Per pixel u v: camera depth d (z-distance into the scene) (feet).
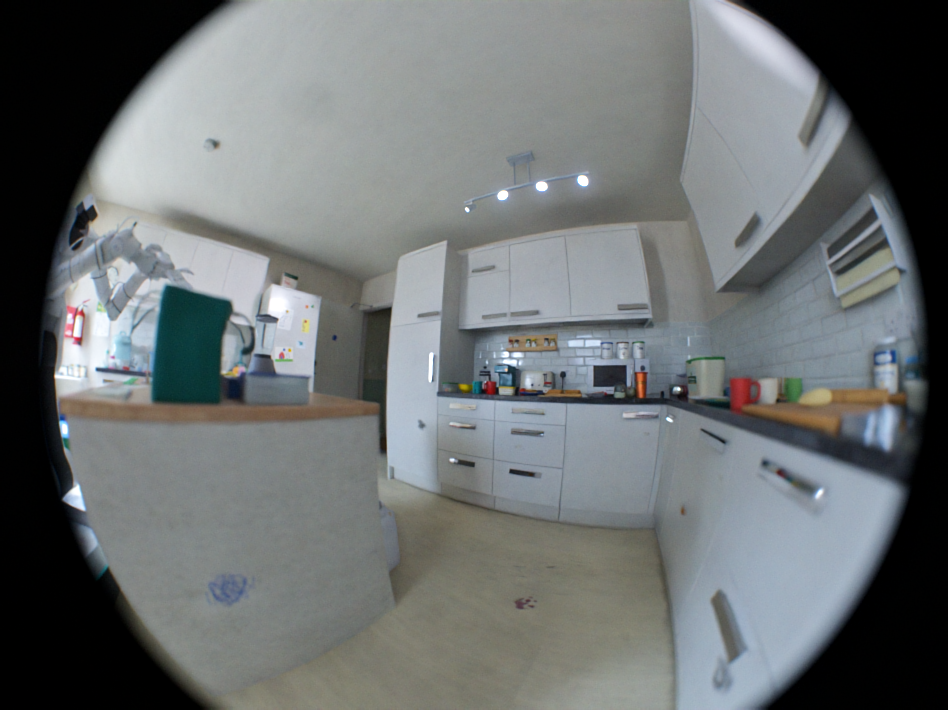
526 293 6.459
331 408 1.985
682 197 4.364
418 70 2.090
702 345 5.075
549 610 2.296
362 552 2.046
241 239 5.753
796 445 0.593
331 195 5.090
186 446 0.798
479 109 3.065
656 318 5.751
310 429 1.784
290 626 0.985
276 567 1.171
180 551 0.474
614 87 2.102
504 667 1.366
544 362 7.131
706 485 1.846
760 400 1.540
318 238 7.104
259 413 1.370
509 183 5.248
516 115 3.176
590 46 1.411
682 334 5.361
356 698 0.640
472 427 5.809
